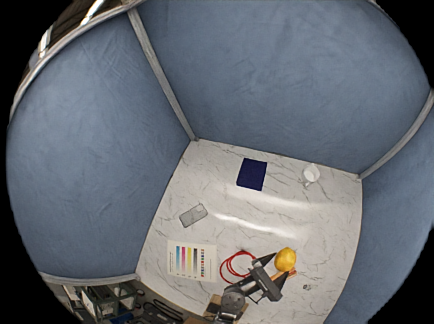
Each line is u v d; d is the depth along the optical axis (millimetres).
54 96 127
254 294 434
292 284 424
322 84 341
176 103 678
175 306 819
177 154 873
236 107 601
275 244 564
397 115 196
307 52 275
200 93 588
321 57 264
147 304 792
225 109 635
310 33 214
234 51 364
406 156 202
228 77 468
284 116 551
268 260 314
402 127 202
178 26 300
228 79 476
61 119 180
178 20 277
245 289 253
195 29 311
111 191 429
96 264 284
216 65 434
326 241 502
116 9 132
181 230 668
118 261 426
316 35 210
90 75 229
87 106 267
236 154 858
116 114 395
